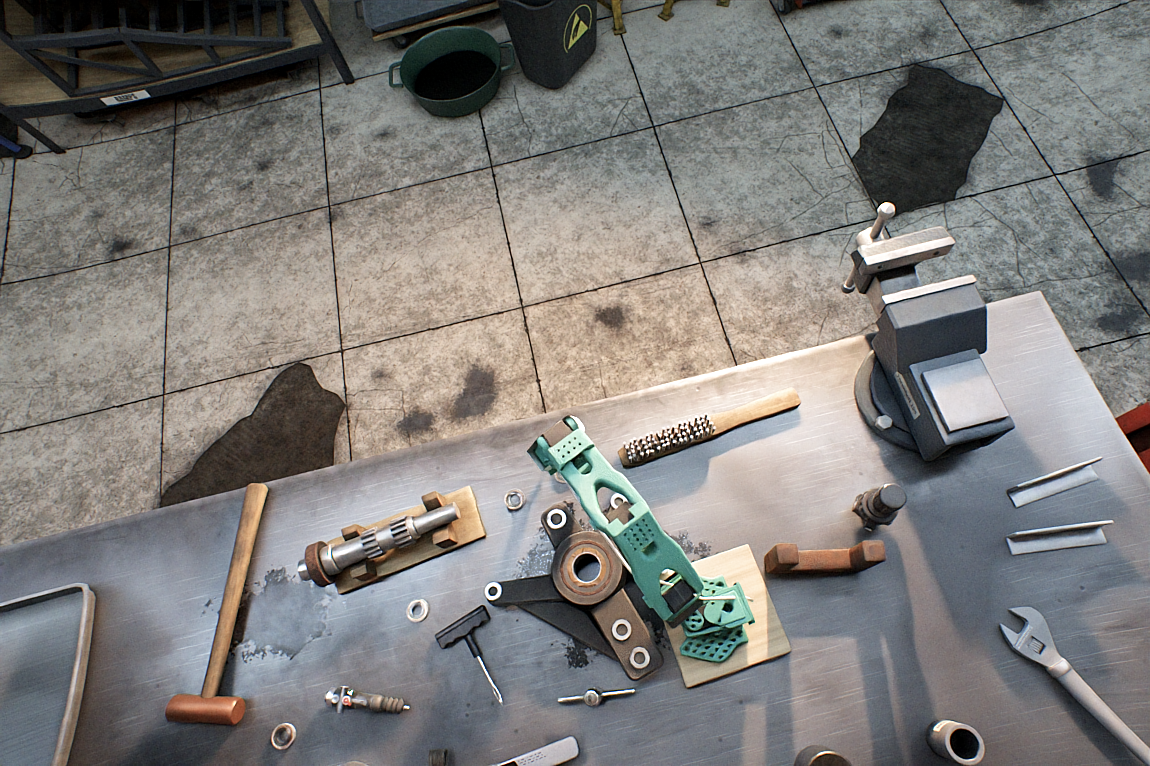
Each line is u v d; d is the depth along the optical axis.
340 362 2.117
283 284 2.255
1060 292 1.988
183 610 0.947
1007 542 0.882
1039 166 2.168
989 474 0.920
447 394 2.039
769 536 0.915
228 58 2.413
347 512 0.983
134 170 2.528
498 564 0.933
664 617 0.751
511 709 0.859
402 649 0.900
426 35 2.512
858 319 2.013
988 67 2.348
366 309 2.186
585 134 2.392
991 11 2.448
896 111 2.312
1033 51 2.357
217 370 2.146
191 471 2.019
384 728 0.863
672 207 2.236
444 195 2.342
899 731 0.809
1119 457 0.913
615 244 2.199
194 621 0.939
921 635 0.849
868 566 0.838
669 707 0.844
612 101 2.441
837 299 2.046
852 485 0.932
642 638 0.841
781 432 0.971
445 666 0.887
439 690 0.876
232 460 2.022
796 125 2.322
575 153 2.363
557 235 2.234
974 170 2.184
